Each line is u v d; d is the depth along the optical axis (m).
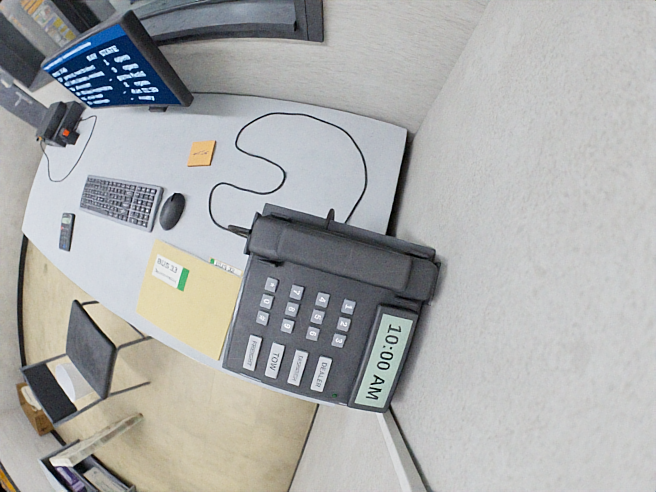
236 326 0.269
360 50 0.410
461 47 0.318
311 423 1.160
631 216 0.054
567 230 0.102
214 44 0.438
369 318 0.270
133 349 1.232
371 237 0.318
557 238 0.110
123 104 0.488
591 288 0.076
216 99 0.637
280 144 0.613
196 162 0.598
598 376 0.053
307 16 0.334
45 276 1.282
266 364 0.263
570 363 0.074
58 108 0.513
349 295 0.274
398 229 0.594
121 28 0.208
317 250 0.238
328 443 0.572
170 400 1.192
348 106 0.617
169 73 0.380
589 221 0.084
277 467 1.140
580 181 0.093
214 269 0.563
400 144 0.613
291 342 0.267
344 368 0.263
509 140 0.180
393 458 0.182
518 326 0.127
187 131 0.623
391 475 0.193
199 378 1.221
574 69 0.083
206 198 0.594
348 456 0.361
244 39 0.421
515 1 0.134
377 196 0.594
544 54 0.114
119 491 0.845
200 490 1.078
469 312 0.196
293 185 0.598
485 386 0.136
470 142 0.271
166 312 0.548
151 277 0.559
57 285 1.275
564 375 0.075
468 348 0.177
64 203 0.600
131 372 1.208
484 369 0.146
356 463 0.307
